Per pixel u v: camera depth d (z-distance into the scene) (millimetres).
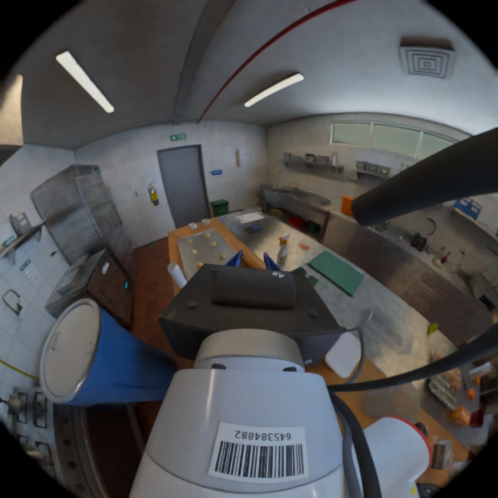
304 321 71
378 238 1313
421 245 876
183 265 837
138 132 1357
